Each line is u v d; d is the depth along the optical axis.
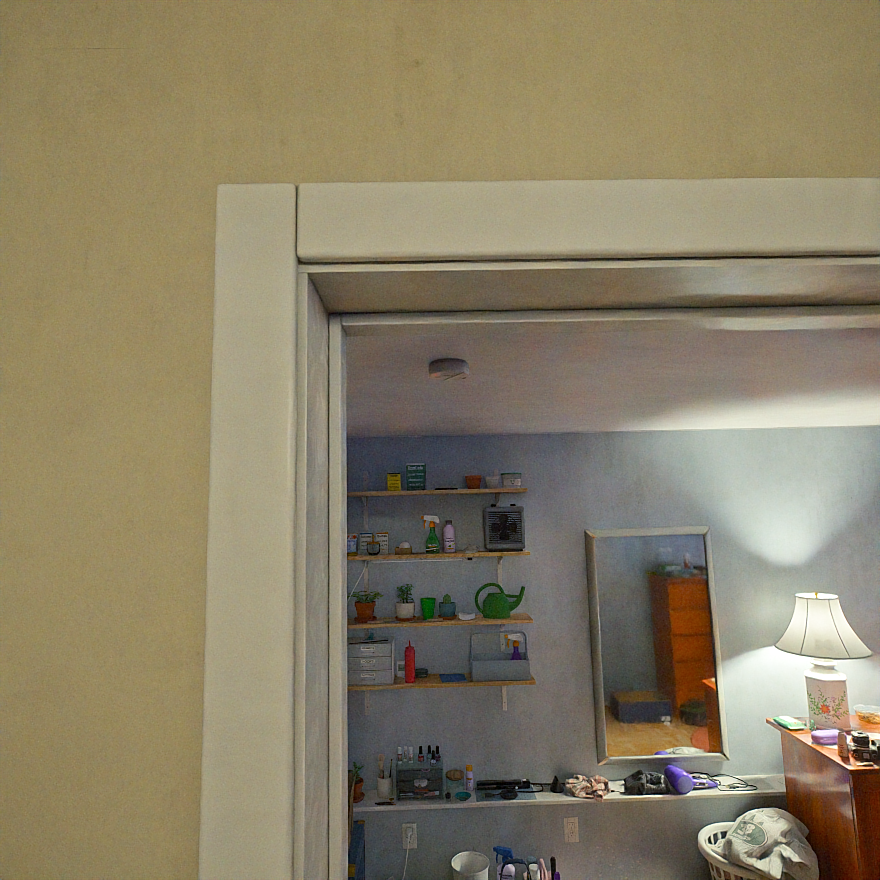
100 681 0.385
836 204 0.427
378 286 0.455
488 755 3.120
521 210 0.421
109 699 0.384
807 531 3.314
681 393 2.313
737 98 0.451
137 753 0.380
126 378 0.412
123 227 0.426
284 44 0.448
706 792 2.959
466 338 1.514
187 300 0.420
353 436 3.326
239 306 0.407
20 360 0.412
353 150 0.438
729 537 3.299
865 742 2.565
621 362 1.801
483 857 2.840
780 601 3.259
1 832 0.372
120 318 0.418
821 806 2.665
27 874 0.370
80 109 0.438
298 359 0.417
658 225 0.422
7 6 0.447
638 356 1.735
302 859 0.374
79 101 0.438
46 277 0.420
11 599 0.391
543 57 0.452
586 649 3.202
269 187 0.419
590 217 0.422
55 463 0.403
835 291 0.490
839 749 2.601
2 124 0.435
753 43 0.457
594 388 2.177
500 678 2.981
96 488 0.402
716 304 0.514
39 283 0.420
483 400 2.356
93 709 0.383
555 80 0.449
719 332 1.516
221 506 0.389
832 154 0.447
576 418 2.876
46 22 0.446
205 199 0.431
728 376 2.032
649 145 0.444
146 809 0.376
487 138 0.442
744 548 3.293
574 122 0.445
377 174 0.436
